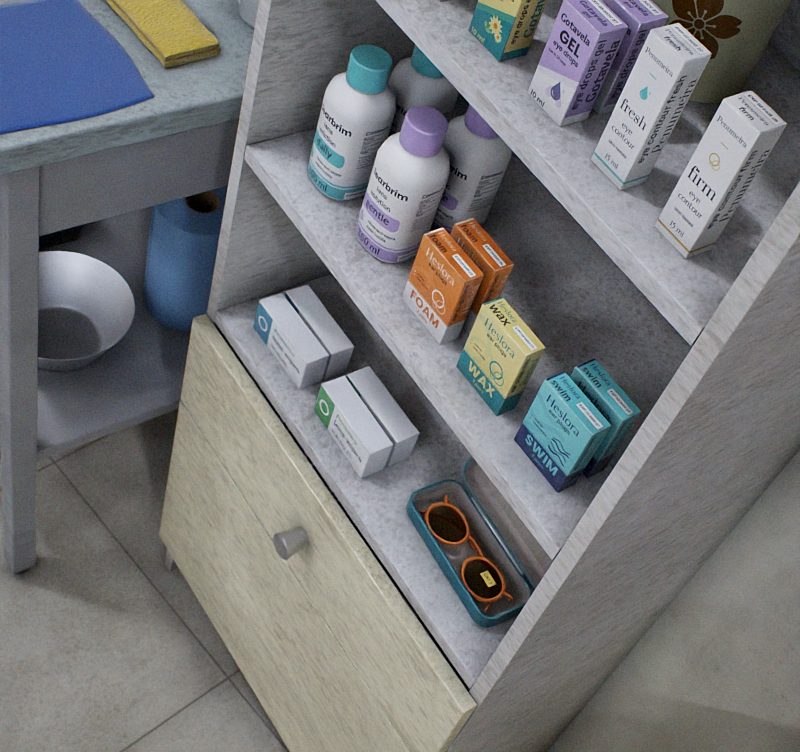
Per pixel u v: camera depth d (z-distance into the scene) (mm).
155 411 1666
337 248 1143
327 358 1332
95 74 1210
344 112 1105
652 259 811
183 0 1322
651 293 807
